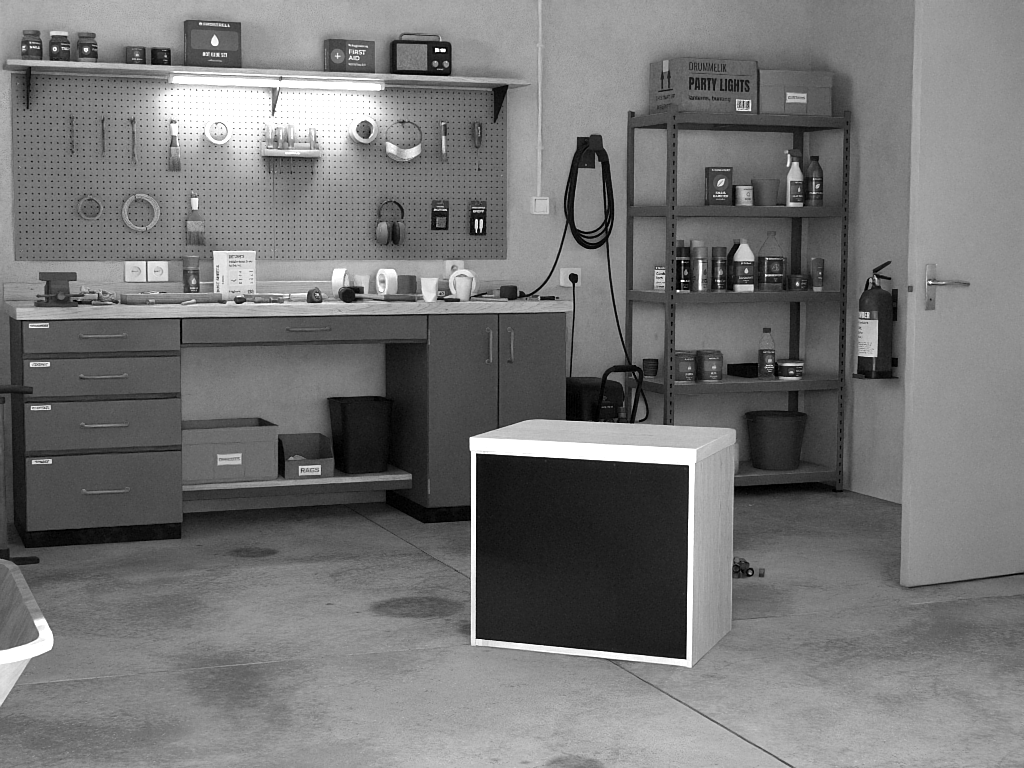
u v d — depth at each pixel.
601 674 4.409
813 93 7.379
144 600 5.273
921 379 5.429
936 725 3.962
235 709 4.073
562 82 7.367
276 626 4.932
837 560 5.963
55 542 6.170
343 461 6.817
